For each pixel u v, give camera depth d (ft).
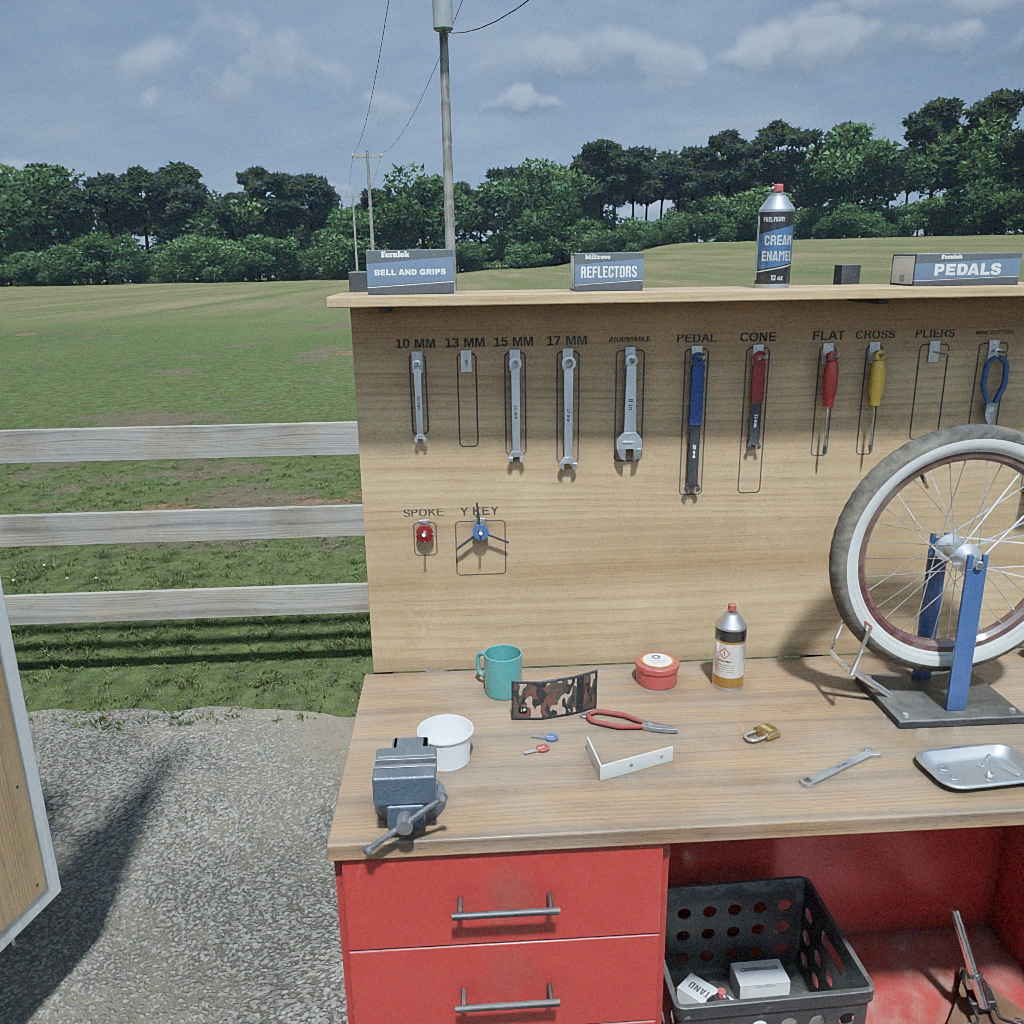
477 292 5.362
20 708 6.448
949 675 6.083
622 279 5.280
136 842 9.041
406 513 6.027
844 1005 5.712
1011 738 5.401
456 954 4.792
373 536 6.061
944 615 6.516
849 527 5.371
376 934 4.721
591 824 4.642
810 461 6.103
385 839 4.407
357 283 5.608
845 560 5.422
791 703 5.855
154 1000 7.110
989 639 5.681
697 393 5.847
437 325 5.677
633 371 5.774
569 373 5.760
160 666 12.962
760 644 6.490
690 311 5.753
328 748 10.722
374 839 4.546
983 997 6.232
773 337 5.837
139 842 9.040
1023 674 6.209
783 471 6.112
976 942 7.145
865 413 6.028
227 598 12.221
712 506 6.154
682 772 5.095
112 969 7.426
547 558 6.189
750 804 4.791
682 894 6.625
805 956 7.027
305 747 10.751
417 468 5.942
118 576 16.603
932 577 5.810
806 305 5.789
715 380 5.896
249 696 12.038
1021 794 4.846
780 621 6.446
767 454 6.069
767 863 6.999
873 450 6.109
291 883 8.417
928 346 5.921
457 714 5.773
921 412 6.051
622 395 5.886
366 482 5.948
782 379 5.923
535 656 6.403
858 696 5.934
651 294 5.157
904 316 5.851
